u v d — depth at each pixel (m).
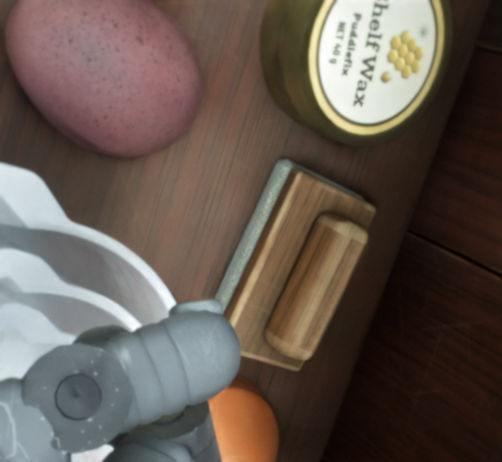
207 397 0.136
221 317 0.137
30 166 0.392
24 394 0.123
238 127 0.440
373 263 0.522
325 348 0.526
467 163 0.496
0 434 0.121
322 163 0.475
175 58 0.348
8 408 0.122
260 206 0.457
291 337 0.451
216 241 0.458
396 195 0.511
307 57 0.408
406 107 0.450
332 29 0.410
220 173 0.444
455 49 0.495
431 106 0.501
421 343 0.507
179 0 0.400
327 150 0.474
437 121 0.507
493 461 0.464
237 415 0.477
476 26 0.496
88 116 0.343
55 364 0.124
